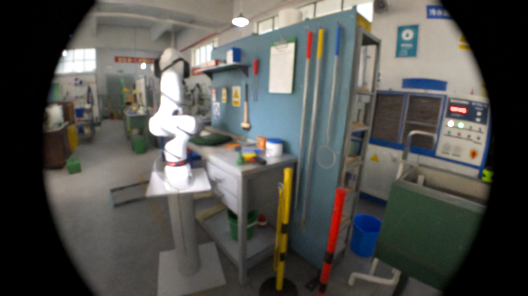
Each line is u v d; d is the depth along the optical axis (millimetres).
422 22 2251
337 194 796
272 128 1456
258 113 1557
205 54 7261
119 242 1545
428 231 708
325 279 906
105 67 8642
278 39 1284
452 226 638
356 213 2192
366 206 2344
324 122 1114
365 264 1470
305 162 1262
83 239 1491
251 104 1610
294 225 1423
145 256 1441
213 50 1974
